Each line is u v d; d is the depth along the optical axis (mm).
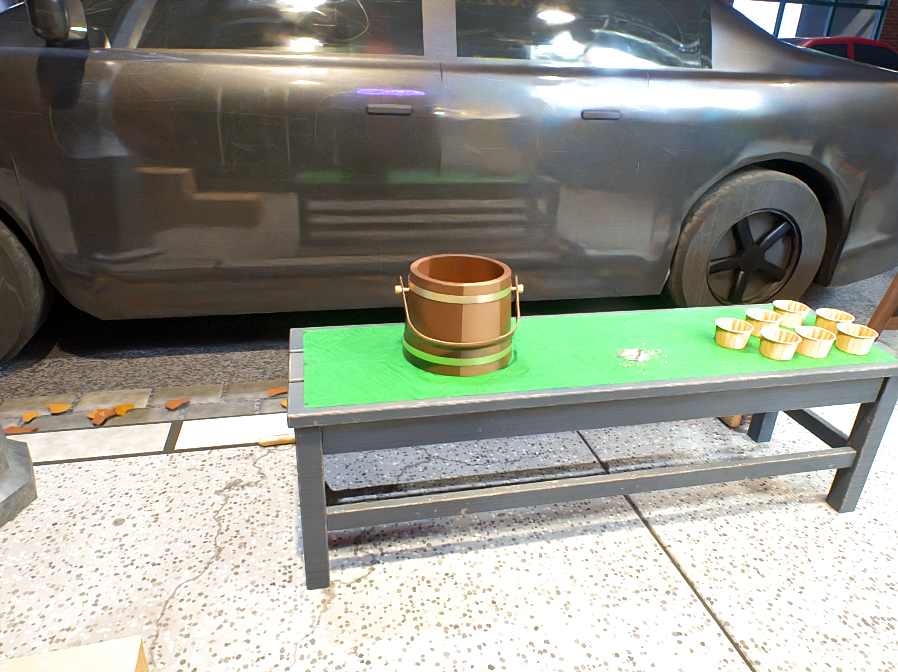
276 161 1814
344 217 1914
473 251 2056
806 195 2289
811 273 2452
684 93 2016
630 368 1131
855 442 1301
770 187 2240
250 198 1833
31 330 1907
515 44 1883
